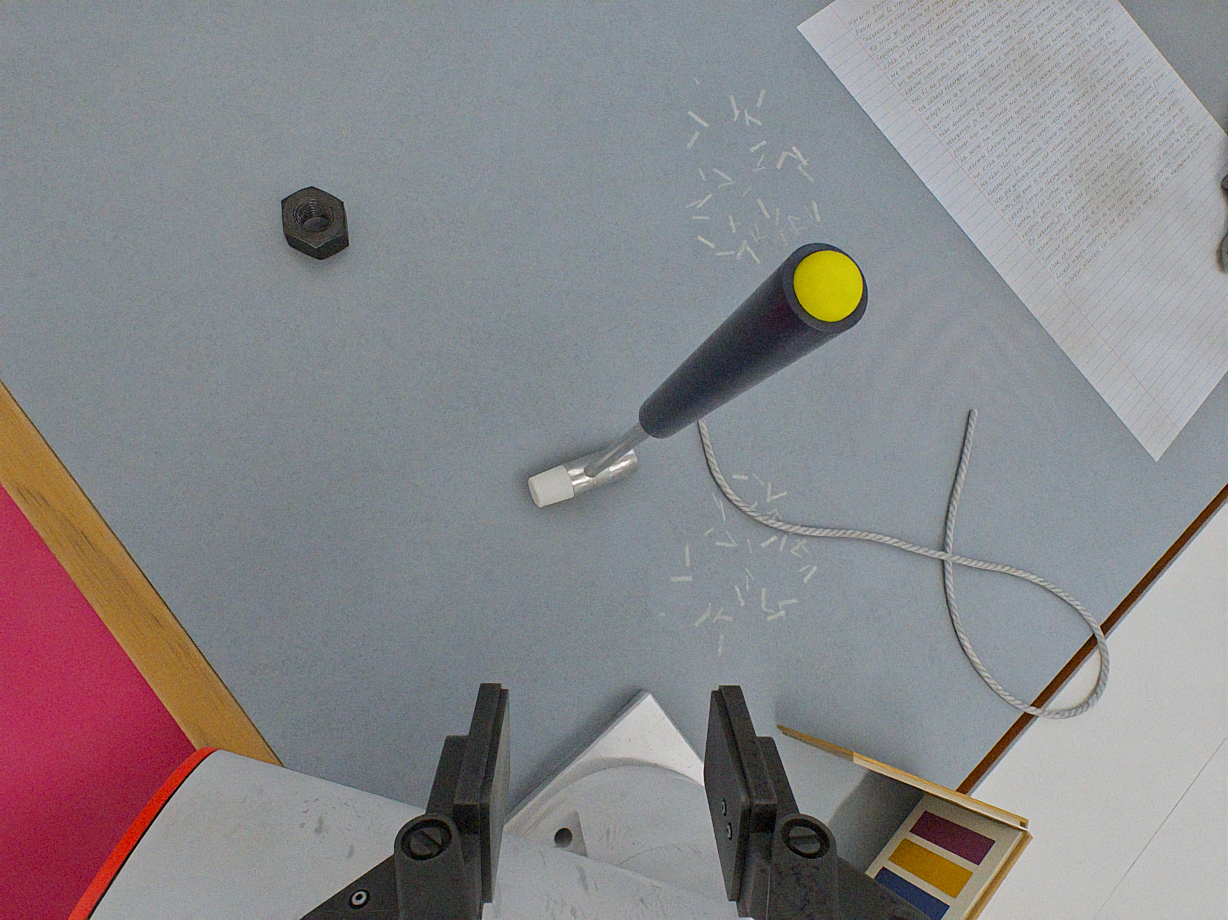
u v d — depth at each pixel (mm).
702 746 401
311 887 168
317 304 391
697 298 454
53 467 344
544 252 432
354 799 201
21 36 377
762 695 416
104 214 371
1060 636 479
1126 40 608
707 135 480
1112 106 589
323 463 376
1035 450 503
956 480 478
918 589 457
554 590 396
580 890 200
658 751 380
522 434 407
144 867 157
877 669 439
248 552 359
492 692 171
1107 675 477
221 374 371
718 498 432
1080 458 512
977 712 451
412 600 375
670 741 383
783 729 406
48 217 364
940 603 459
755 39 505
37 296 356
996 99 556
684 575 417
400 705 364
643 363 436
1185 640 505
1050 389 517
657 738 382
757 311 172
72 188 370
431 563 381
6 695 1029
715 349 198
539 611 391
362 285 399
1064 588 487
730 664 414
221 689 345
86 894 150
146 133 384
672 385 235
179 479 357
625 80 471
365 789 353
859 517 455
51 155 370
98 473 348
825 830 140
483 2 453
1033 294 529
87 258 365
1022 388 510
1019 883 437
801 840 139
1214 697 503
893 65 534
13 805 1009
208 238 382
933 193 522
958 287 512
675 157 470
